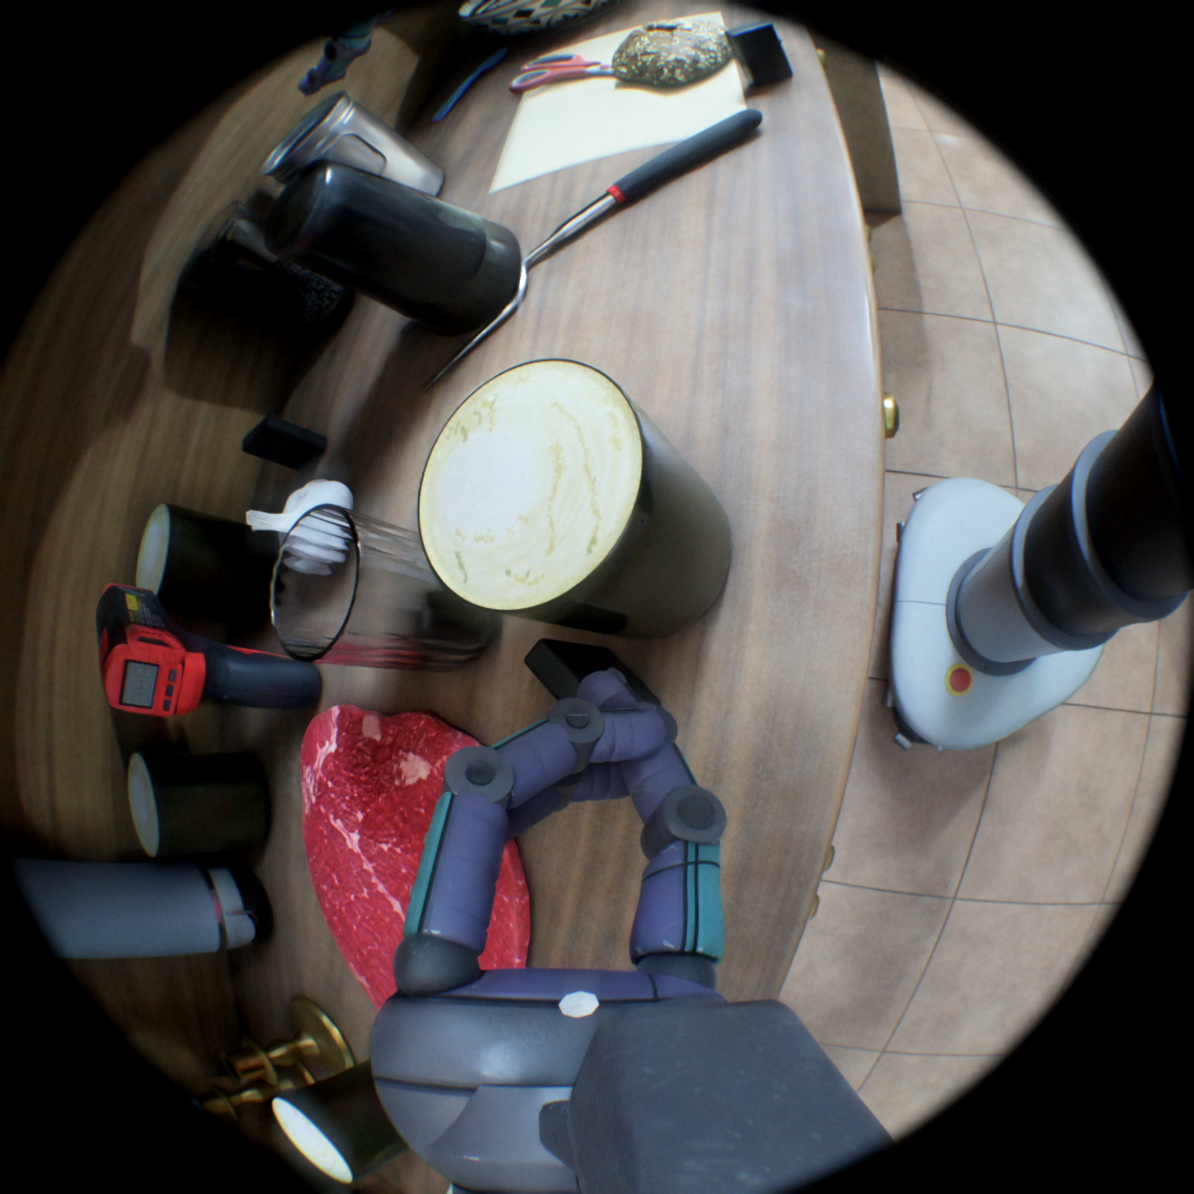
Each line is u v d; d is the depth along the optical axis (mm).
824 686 213
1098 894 607
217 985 393
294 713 369
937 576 702
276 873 369
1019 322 828
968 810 822
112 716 329
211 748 418
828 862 508
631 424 151
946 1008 732
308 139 271
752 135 253
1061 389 779
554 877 258
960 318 908
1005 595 425
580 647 232
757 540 234
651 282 275
